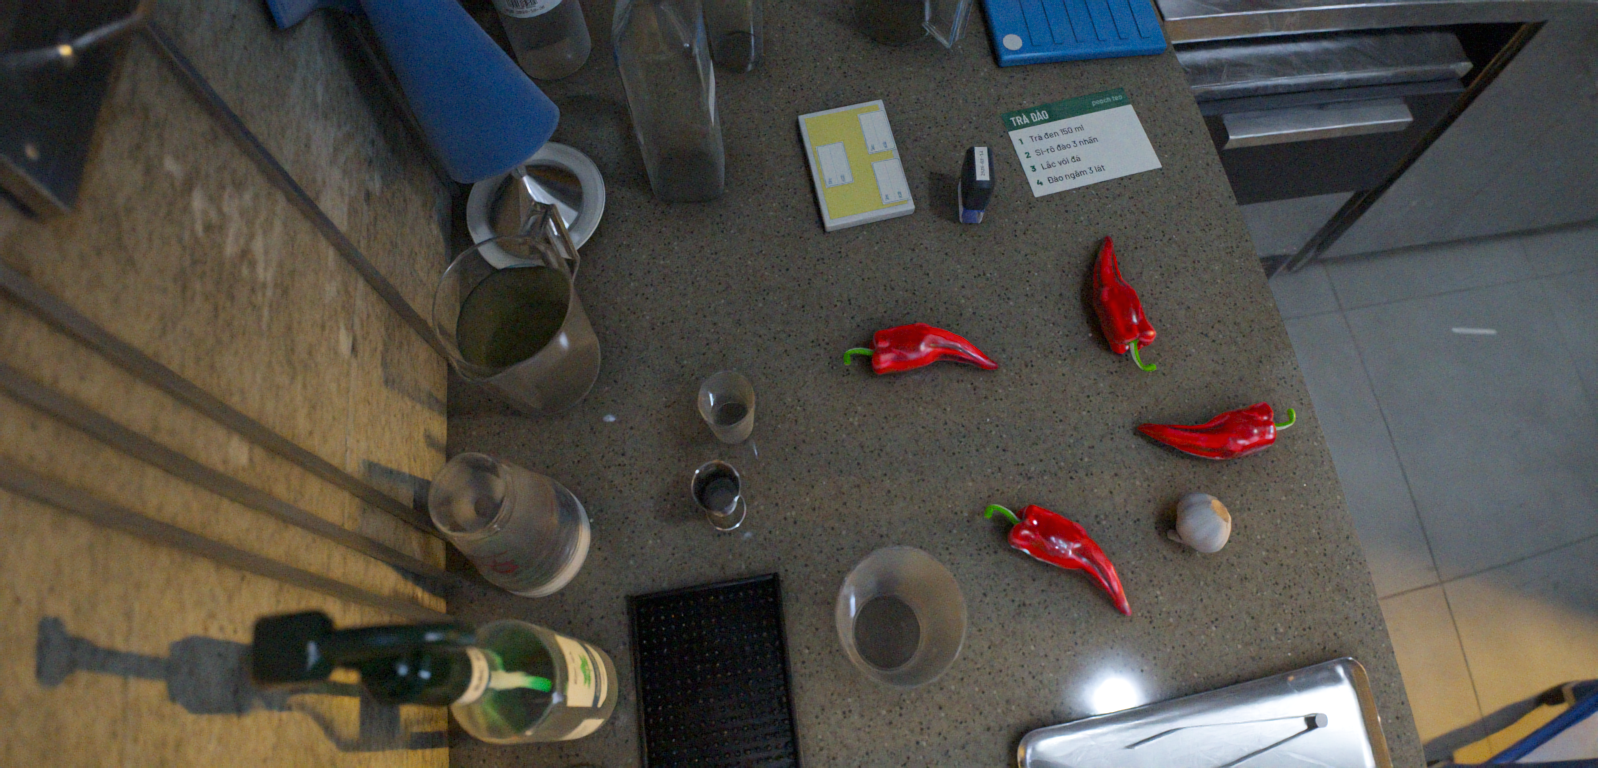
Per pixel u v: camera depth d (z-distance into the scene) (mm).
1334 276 1824
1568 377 1727
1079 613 691
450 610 694
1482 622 1530
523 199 786
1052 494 730
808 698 668
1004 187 850
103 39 304
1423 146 1382
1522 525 1601
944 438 749
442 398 755
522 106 643
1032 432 751
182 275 407
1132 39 903
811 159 849
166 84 405
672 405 763
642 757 642
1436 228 1691
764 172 858
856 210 826
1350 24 981
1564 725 1261
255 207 484
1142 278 809
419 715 612
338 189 598
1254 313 795
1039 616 691
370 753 529
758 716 660
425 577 664
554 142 852
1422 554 1585
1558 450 1662
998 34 905
